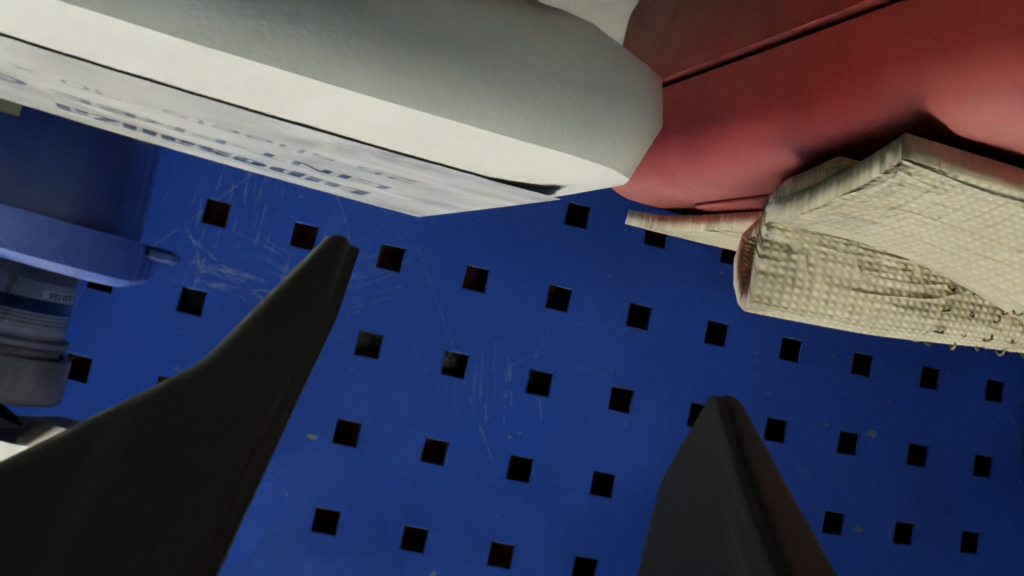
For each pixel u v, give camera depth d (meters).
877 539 0.555
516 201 0.202
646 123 0.185
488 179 0.182
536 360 0.523
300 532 0.474
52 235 0.296
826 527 0.597
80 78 0.177
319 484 0.481
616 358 0.535
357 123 0.171
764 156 0.247
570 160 0.179
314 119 0.171
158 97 0.177
